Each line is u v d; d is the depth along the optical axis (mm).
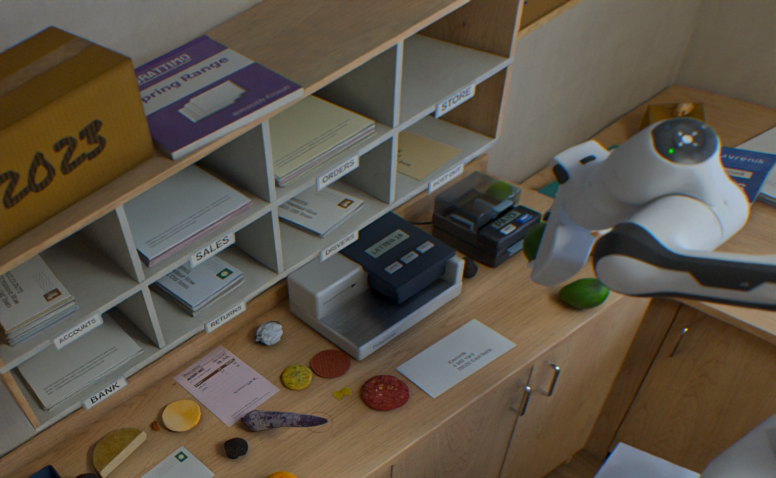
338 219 1200
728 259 768
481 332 1455
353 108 1149
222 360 1605
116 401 1590
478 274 1562
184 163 930
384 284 1470
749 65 1839
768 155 1539
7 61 948
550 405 1667
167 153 941
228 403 1519
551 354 1474
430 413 1367
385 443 1352
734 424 1647
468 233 1556
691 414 1734
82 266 1087
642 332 1722
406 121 1099
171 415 1518
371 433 1375
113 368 1124
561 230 1011
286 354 1566
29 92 864
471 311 1501
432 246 1485
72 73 865
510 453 1734
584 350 1558
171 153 926
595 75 1811
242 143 1031
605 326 1533
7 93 880
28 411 1067
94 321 1018
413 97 1135
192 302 1147
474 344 1440
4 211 880
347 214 1207
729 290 775
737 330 1513
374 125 1085
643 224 846
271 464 1392
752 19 1778
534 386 1537
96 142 893
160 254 1036
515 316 1460
